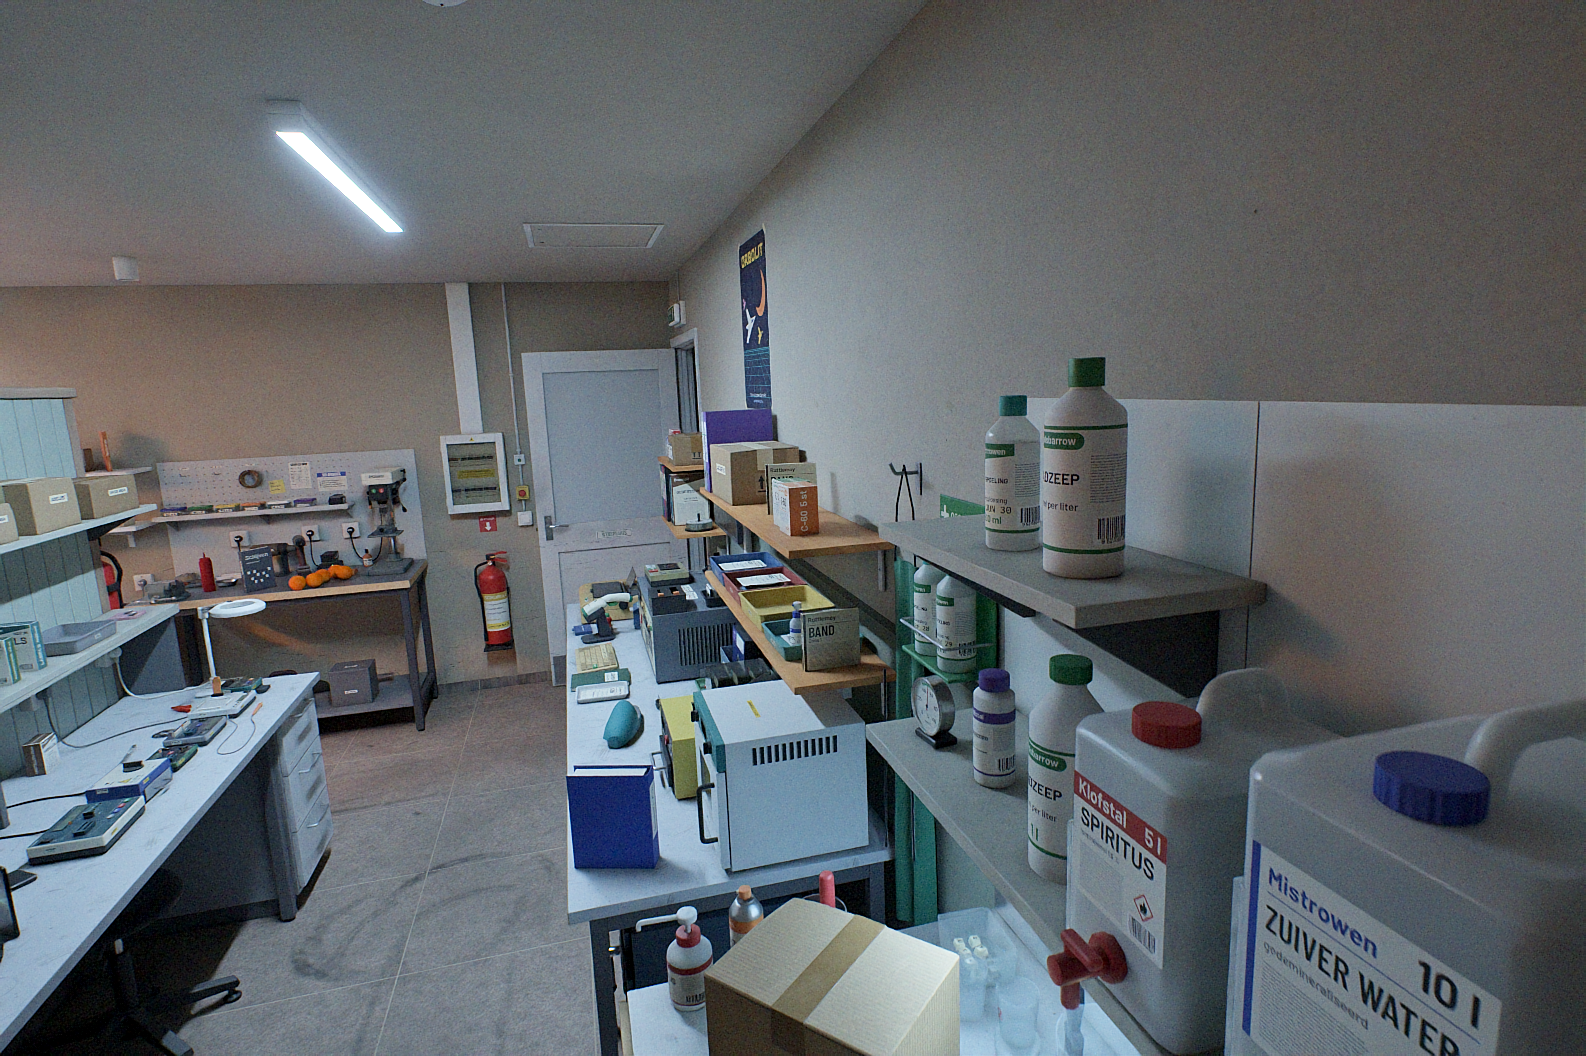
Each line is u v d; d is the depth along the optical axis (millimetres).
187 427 4516
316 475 4700
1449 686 658
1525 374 590
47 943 1662
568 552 5041
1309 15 731
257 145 2078
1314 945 503
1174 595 796
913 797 1666
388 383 4748
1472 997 412
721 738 1788
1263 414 812
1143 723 673
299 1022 2446
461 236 3379
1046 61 1114
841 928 1107
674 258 4191
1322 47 721
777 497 2000
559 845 3341
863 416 1921
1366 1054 474
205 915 2897
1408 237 663
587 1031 2366
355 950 2755
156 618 2928
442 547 4961
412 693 4492
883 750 1226
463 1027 2400
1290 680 807
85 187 2403
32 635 2339
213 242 3292
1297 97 749
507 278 4671
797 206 2292
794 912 1149
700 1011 1224
